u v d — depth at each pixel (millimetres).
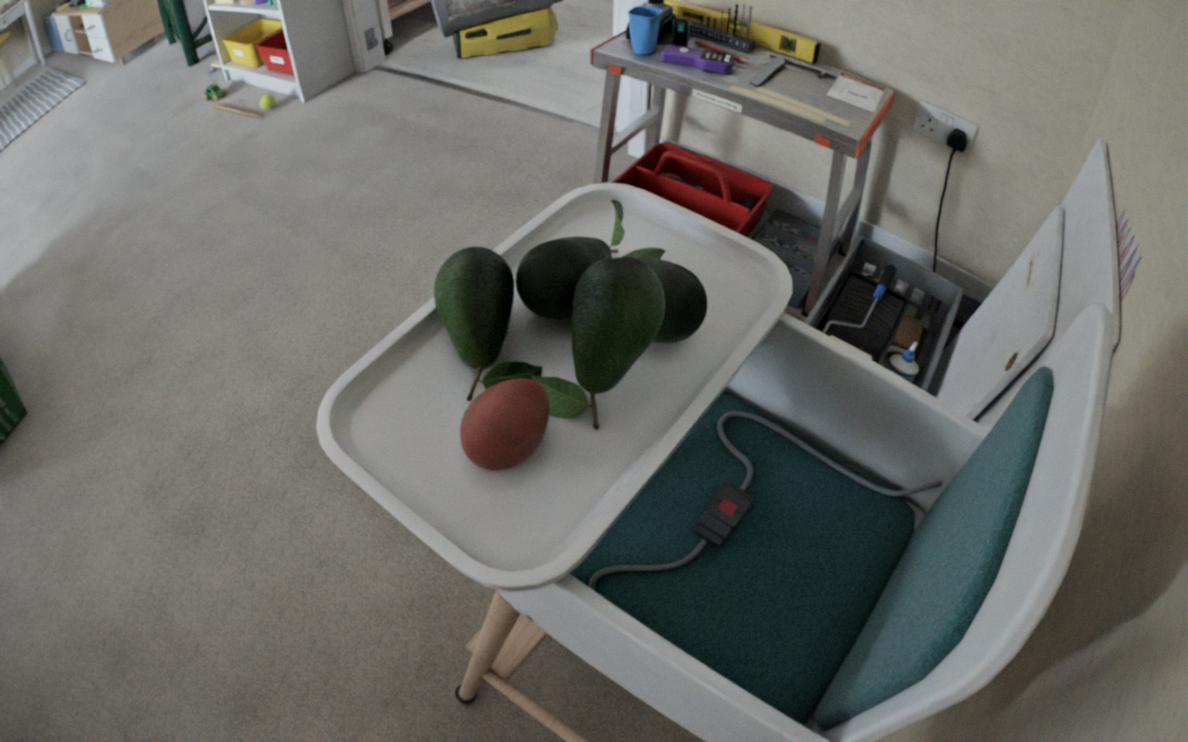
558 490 509
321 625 1105
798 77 1287
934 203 1450
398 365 584
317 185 1896
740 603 594
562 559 459
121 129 2339
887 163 1462
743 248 654
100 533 1189
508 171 1892
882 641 442
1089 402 288
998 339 989
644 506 658
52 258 1799
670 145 1779
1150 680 248
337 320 1550
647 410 552
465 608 1135
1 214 2062
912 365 1289
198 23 2574
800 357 643
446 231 1734
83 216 1934
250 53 2257
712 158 1774
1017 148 1201
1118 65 827
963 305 1497
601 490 509
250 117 2223
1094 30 873
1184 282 417
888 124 1387
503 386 498
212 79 2518
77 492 1248
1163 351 435
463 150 1970
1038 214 1269
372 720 1003
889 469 657
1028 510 311
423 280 1623
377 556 1192
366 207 1813
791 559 619
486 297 549
